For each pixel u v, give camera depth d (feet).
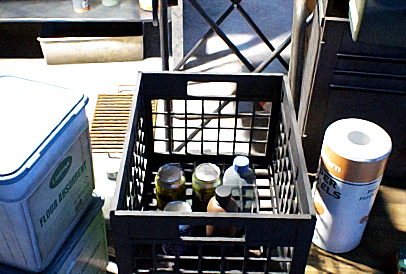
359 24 3.044
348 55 3.523
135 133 3.446
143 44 7.712
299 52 3.651
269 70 7.210
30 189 2.992
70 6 6.963
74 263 3.789
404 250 3.454
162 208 3.702
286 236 2.778
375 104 3.774
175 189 3.559
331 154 3.177
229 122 6.306
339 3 3.549
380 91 3.730
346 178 3.188
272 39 7.874
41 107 3.264
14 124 3.131
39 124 3.134
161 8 4.365
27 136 3.047
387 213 3.959
